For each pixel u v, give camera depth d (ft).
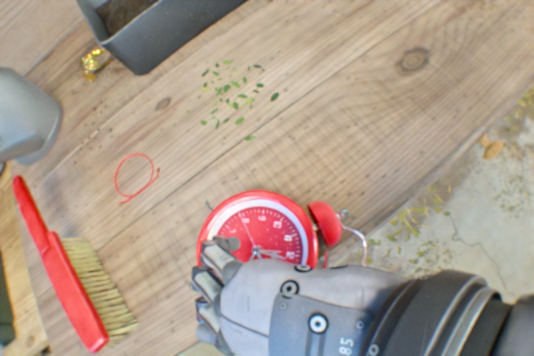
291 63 1.309
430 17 1.209
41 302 1.238
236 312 0.418
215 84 1.381
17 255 1.650
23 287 1.542
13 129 1.325
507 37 1.069
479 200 3.328
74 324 0.936
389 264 3.407
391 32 1.235
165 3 1.252
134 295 1.128
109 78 1.624
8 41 1.706
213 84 1.384
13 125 1.316
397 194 1.000
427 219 3.454
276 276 0.405
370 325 0.285
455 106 1.043
